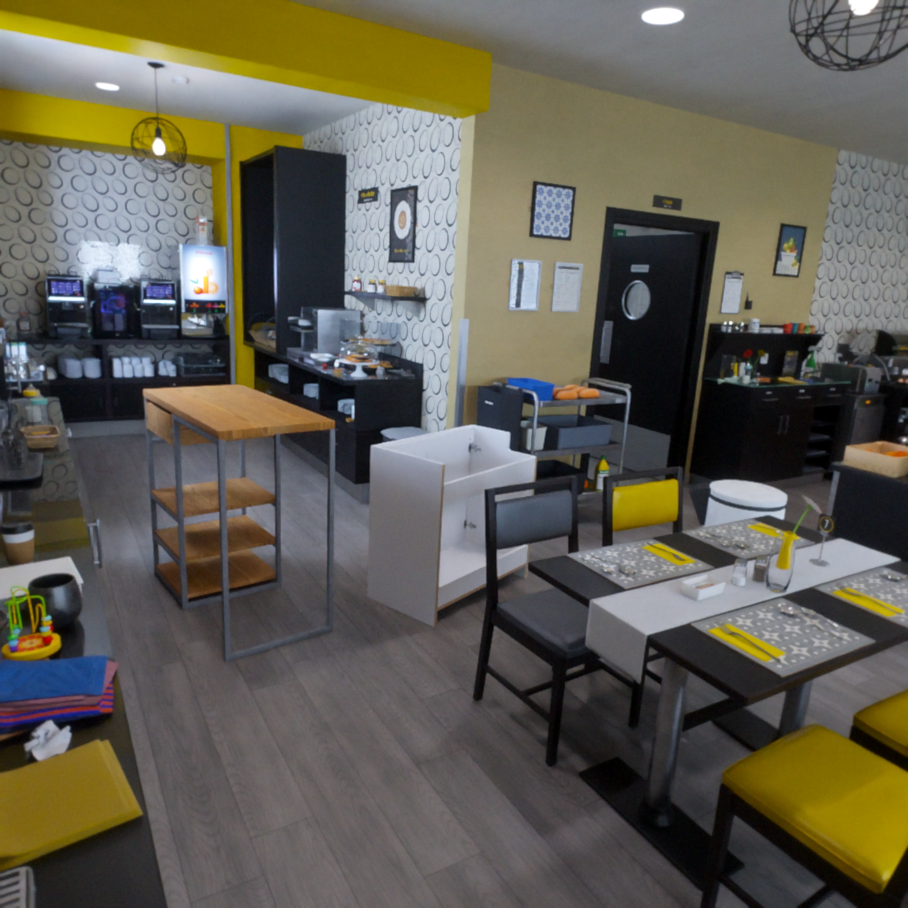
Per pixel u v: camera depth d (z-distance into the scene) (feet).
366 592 11.732
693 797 7.388
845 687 9.654
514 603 8.268
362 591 11.761
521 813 7.032
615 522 9.187
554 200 14.933
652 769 6.859
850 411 19.862
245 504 11.106
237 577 11.542
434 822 6.854
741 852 6.694
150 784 7.146
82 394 20.498
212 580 11.381
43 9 9.429
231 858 6.306
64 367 20.352
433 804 7.087
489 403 14.144
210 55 10.665
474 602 11.586
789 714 7.926
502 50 12.722
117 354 22.439
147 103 18.539
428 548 10.494
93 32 9.889
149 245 22.157
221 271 21.594
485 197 14.109
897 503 11.429
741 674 5.202
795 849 5.115
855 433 19.932
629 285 19.808
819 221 19.735
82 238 21.180
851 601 6.533
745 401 17.680
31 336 20.338
